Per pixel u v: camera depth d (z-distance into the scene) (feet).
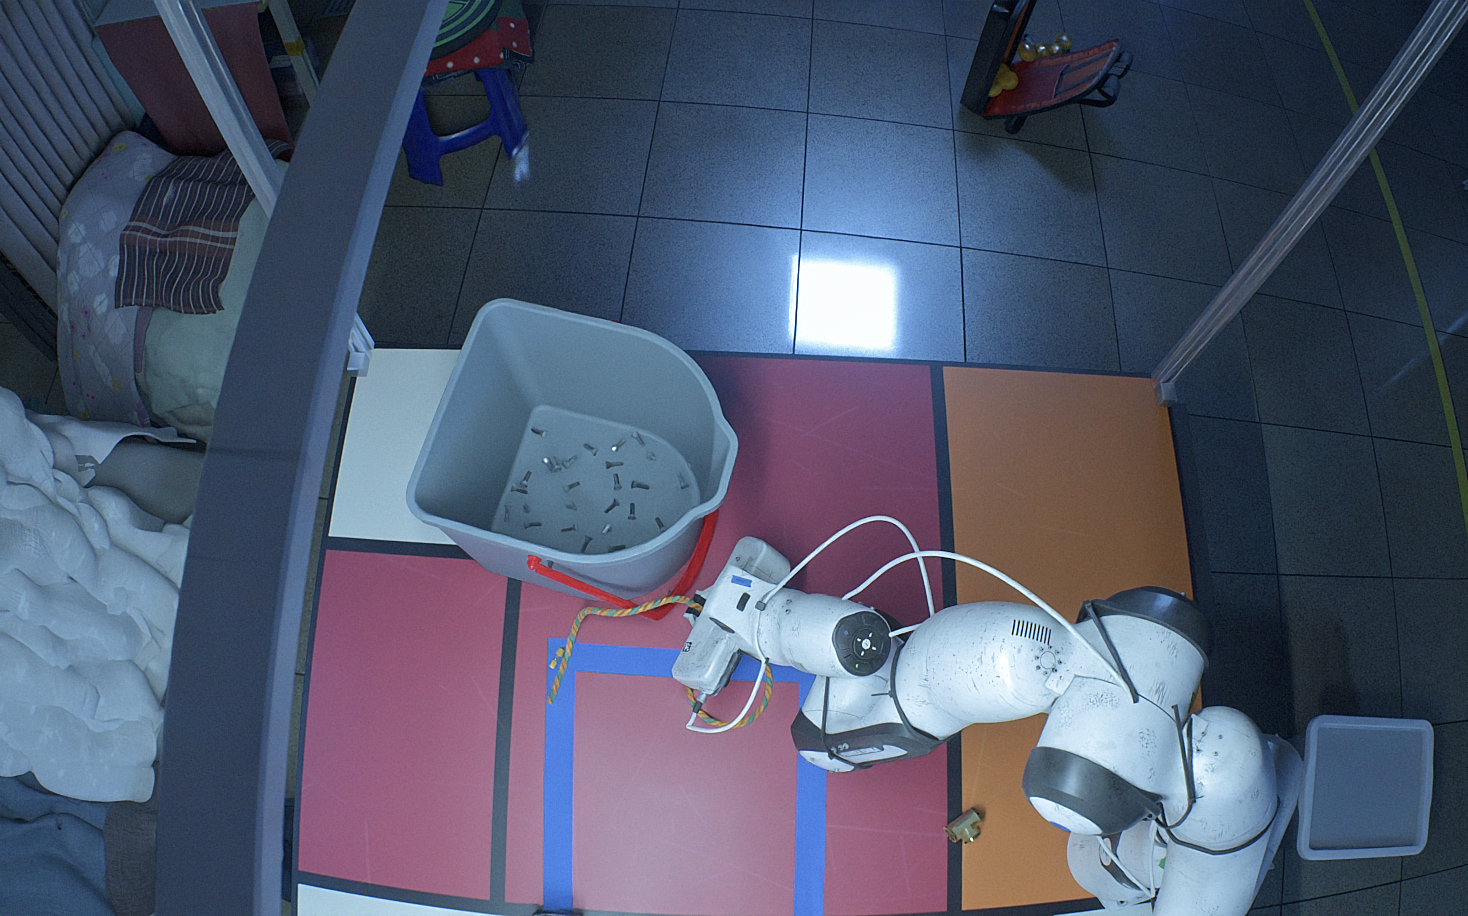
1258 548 7.365
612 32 9.276
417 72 1.046
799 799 3.882
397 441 4.431
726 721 4.004
